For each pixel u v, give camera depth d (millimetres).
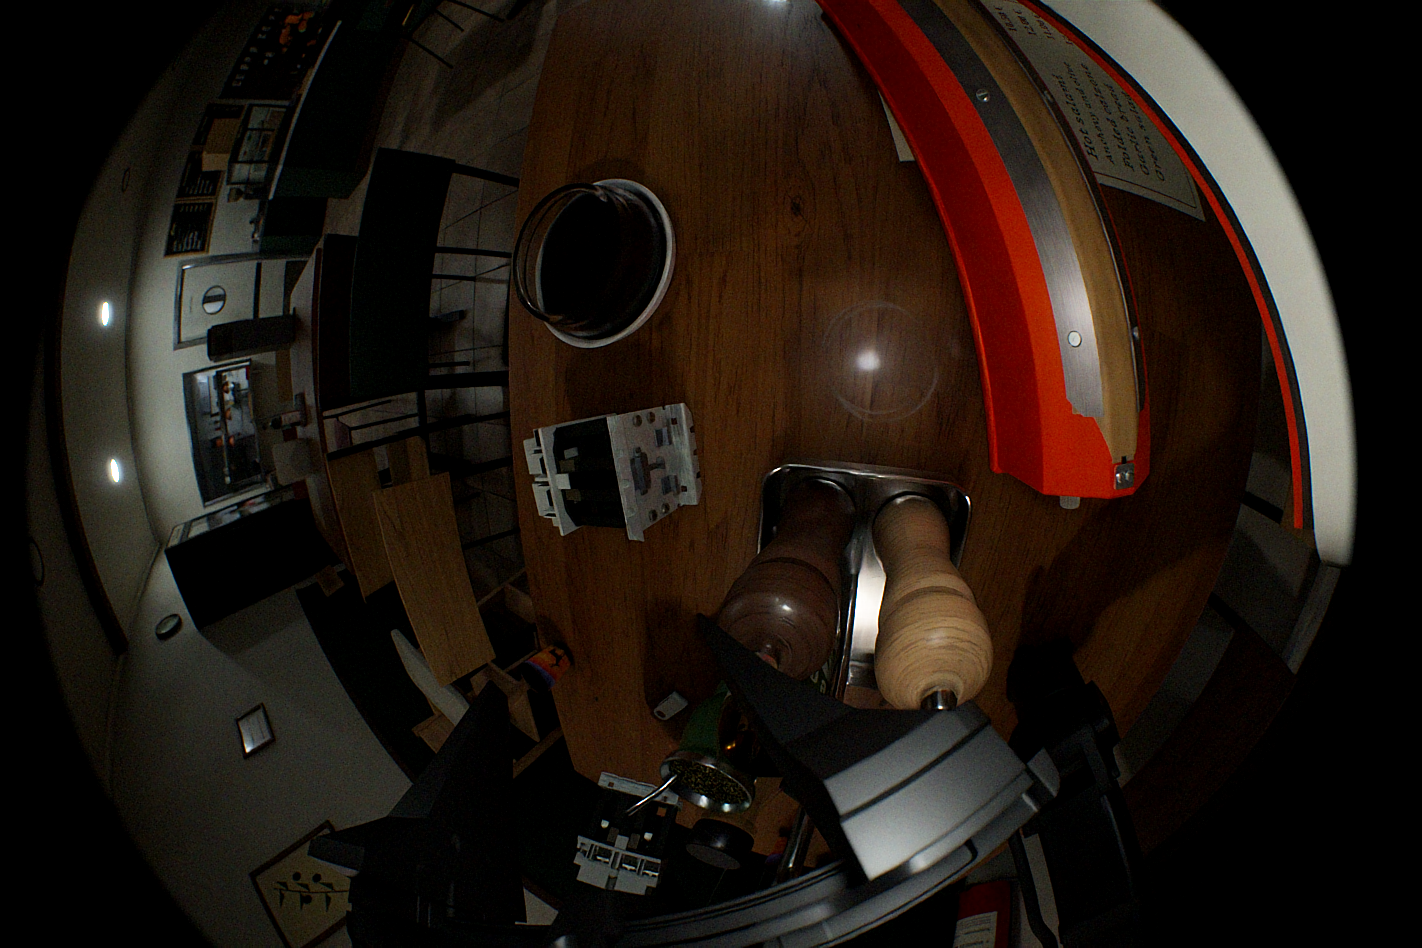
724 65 186
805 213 208
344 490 757
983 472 202
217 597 1076
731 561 302
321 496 1057
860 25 105
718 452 283
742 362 257
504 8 871
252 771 484
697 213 238
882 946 408
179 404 1470
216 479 3364
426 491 615
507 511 1620
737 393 264
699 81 199
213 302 2582
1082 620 178
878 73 133
